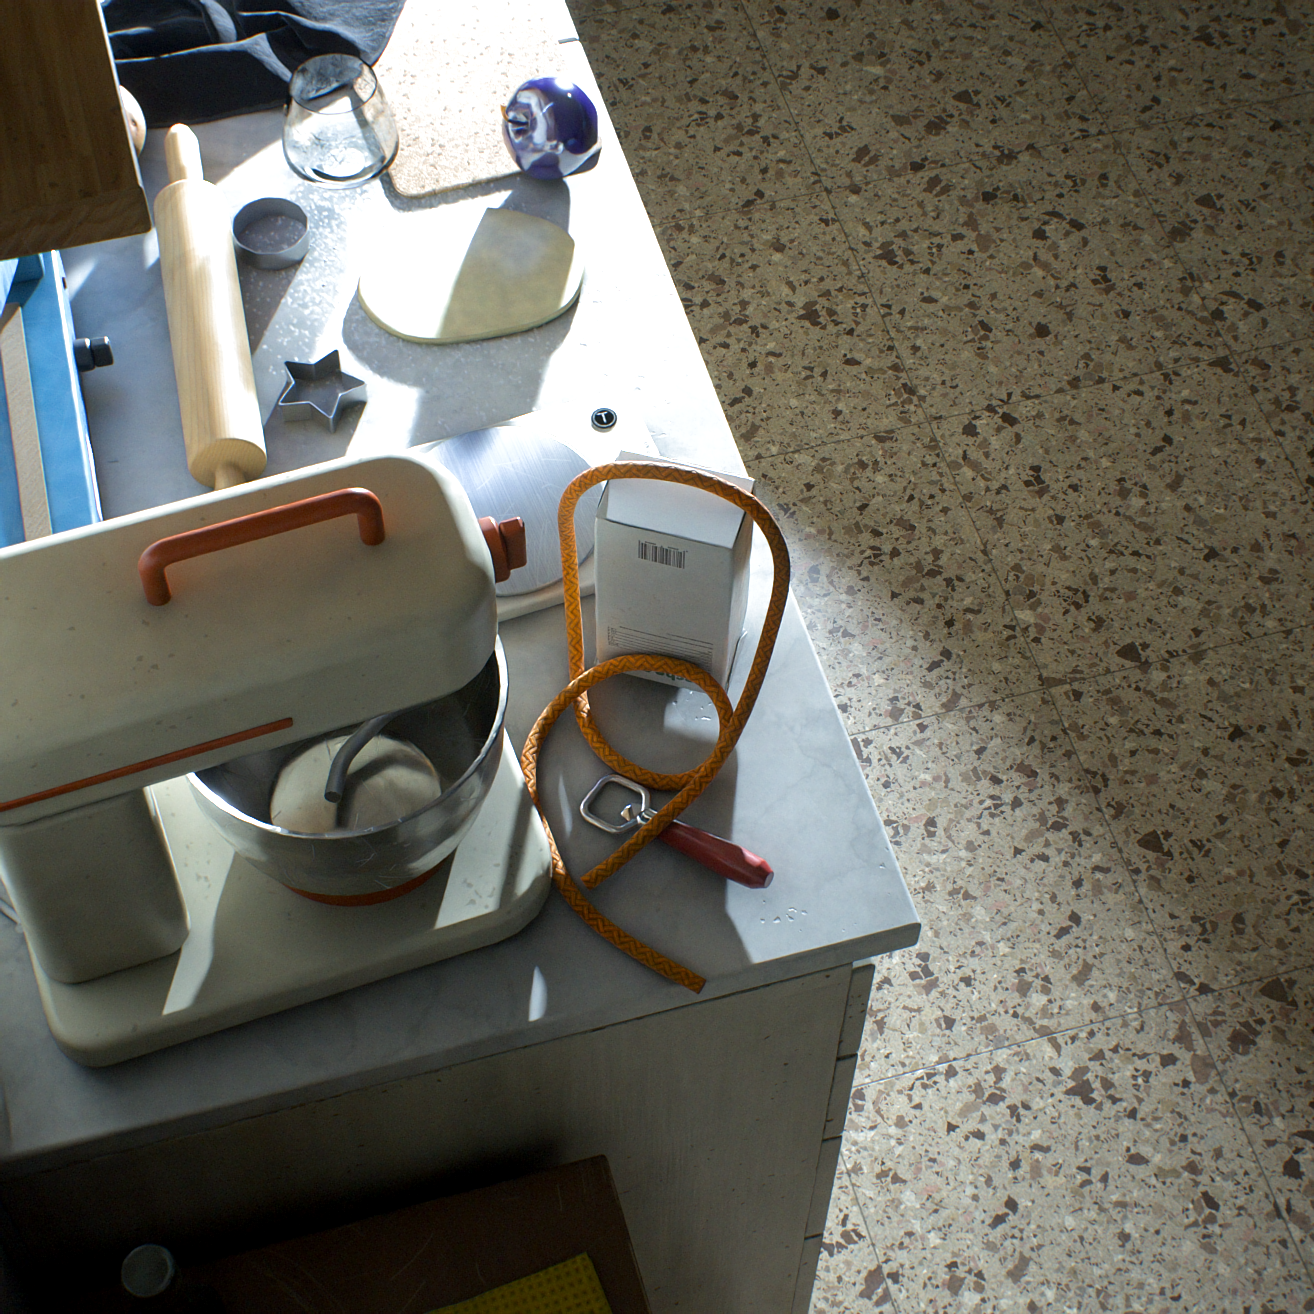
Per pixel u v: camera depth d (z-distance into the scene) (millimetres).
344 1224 1642
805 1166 1872
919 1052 2497
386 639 1307
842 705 2730
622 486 1533
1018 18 3356
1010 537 2862
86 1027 1478
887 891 1584
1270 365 3014
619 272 1880
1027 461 2926
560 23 2034
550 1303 1605
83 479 1685
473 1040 1523
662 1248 1932
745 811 1616
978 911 2588
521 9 2038
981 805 2660
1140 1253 2381
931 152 3211
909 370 3003
